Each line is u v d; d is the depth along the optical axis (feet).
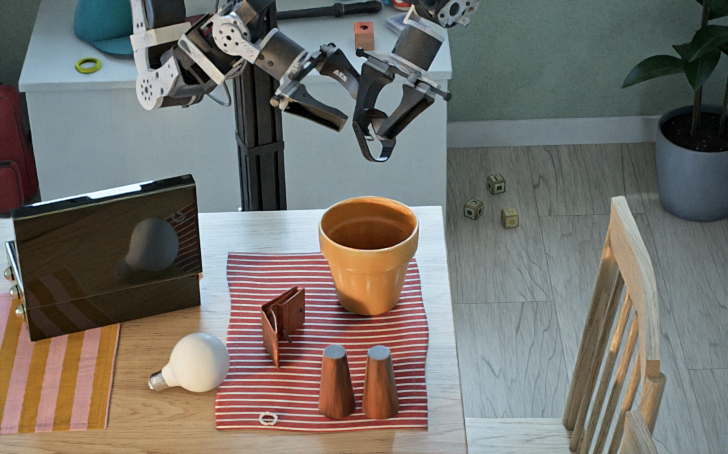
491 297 12.565
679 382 11.757
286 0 13.067
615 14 13.584
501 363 11.961
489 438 9.102
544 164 13.966
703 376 11.802
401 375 7.990
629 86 13.945
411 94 7.842
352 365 8.061
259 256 8.766
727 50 12.781
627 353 8.124
